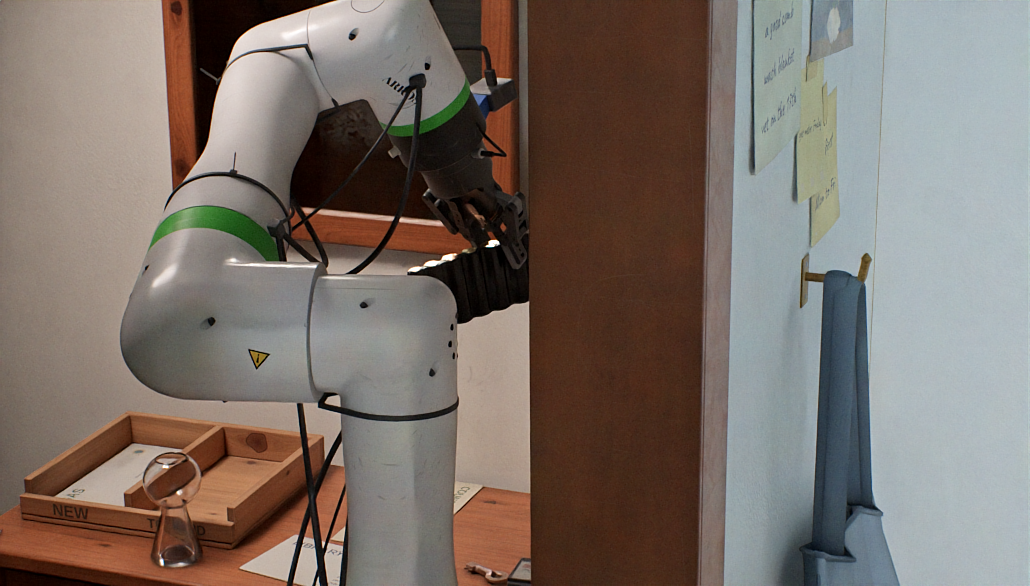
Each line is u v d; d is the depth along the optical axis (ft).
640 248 4.827
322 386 5.896
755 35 5.061
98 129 8.921
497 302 7.617
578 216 4.862
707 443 4.967
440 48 6.944
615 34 4.702
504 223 7.480
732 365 5.203
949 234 6.665
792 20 5.393
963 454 6.856
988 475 6.845
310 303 5.824
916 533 6.995
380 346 5.794
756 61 5.091
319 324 5.807
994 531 6.892
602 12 4.699
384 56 6.846
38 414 9.473
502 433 8.610
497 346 8.504
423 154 7.108
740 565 5.495
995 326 6.695
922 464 6.918
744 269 5.216
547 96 4.806
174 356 5.820
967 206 6.618
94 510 8.198
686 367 4.869
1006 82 6.463
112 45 8.777
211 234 6.036
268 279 5.851
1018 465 6.797
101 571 7.888
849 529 5.958
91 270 9.141
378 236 8.470
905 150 6.641
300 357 5.788
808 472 6.163
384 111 7.016
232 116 6.644
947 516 6.938
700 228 4.759
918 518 6.978
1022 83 6.446
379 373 5.814
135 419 9.019
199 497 8.474
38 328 9.336
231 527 8.010
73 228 9.113
